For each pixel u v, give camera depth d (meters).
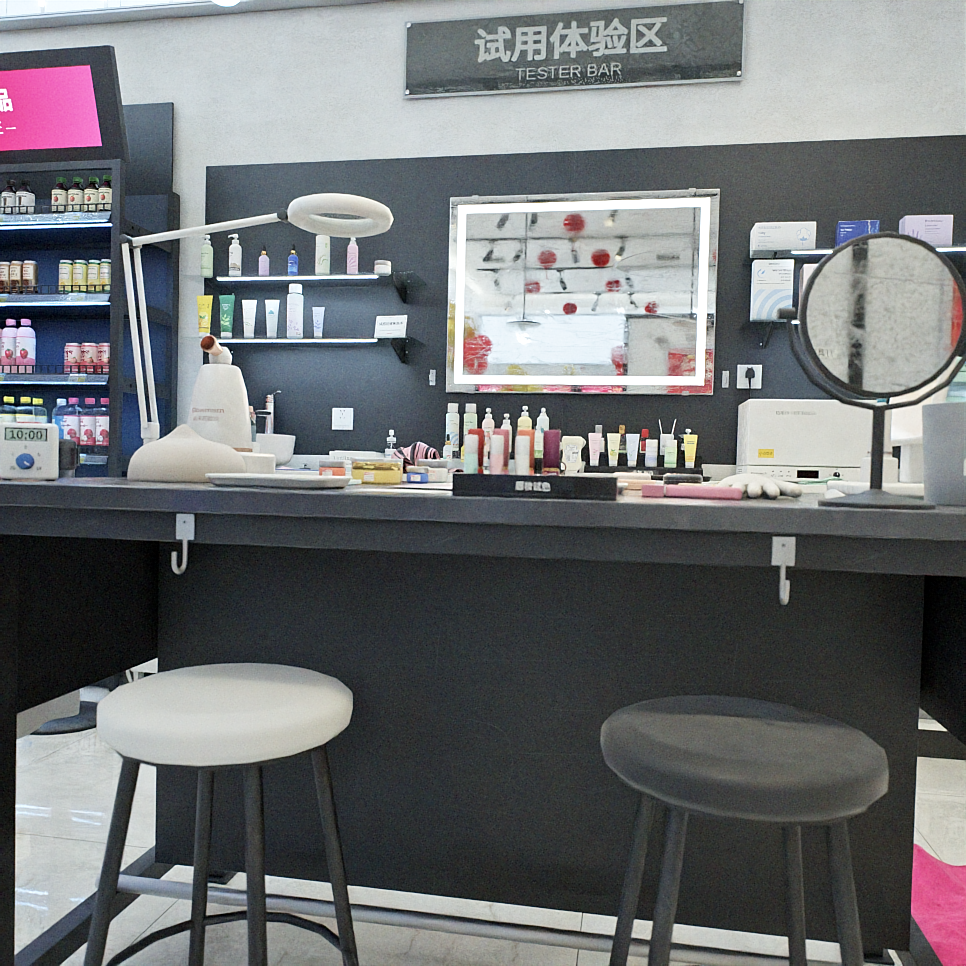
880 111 3.063
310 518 1.043
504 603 1.395
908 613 1.284
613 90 3.231
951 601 1.224
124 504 1.055
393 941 1.574
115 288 3.143
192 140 3.545
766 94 3.132
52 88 3.127
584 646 1.373
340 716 1.033
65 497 1.069
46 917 1.626
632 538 0.973
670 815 0.883
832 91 3.090
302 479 1.091
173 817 1.512
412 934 1.599
